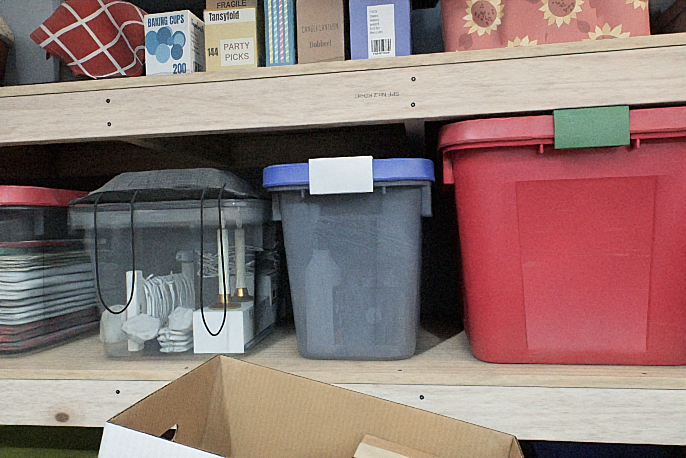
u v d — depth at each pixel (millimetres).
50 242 1216
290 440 806
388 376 928
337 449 794
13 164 1487
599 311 933
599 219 921
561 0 924
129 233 1674
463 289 1170
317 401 799
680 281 905
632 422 868
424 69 917
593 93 874
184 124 985
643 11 902
